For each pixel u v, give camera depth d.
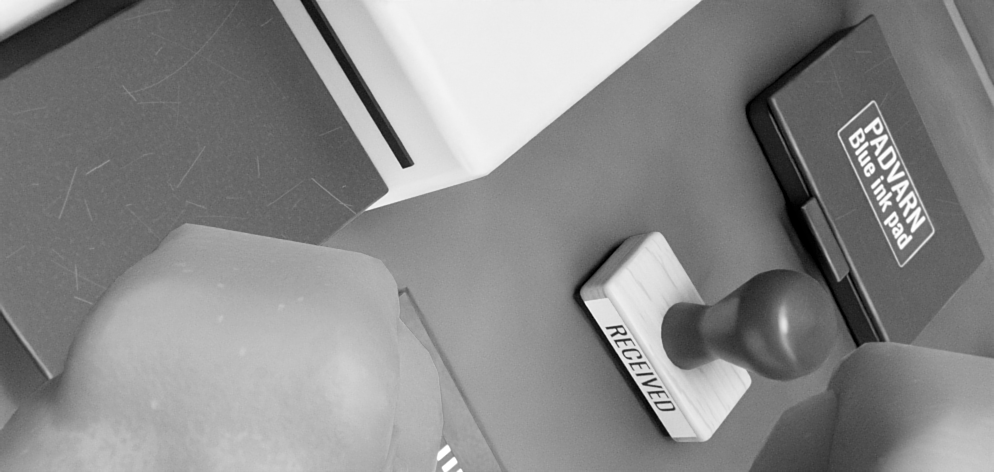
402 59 0.318
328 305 0.065
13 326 0.287
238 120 0.326
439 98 0.320
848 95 0.510
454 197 0.411
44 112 0.297
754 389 0.481
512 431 0.412
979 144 0.589
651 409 0.446
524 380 0.418
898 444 0.065
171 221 0.312
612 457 0.436
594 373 0.436
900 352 0.072
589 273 0.440
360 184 0.344
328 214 0.337
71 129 0.300
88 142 0.302
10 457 0.064
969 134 0.585
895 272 0.512
